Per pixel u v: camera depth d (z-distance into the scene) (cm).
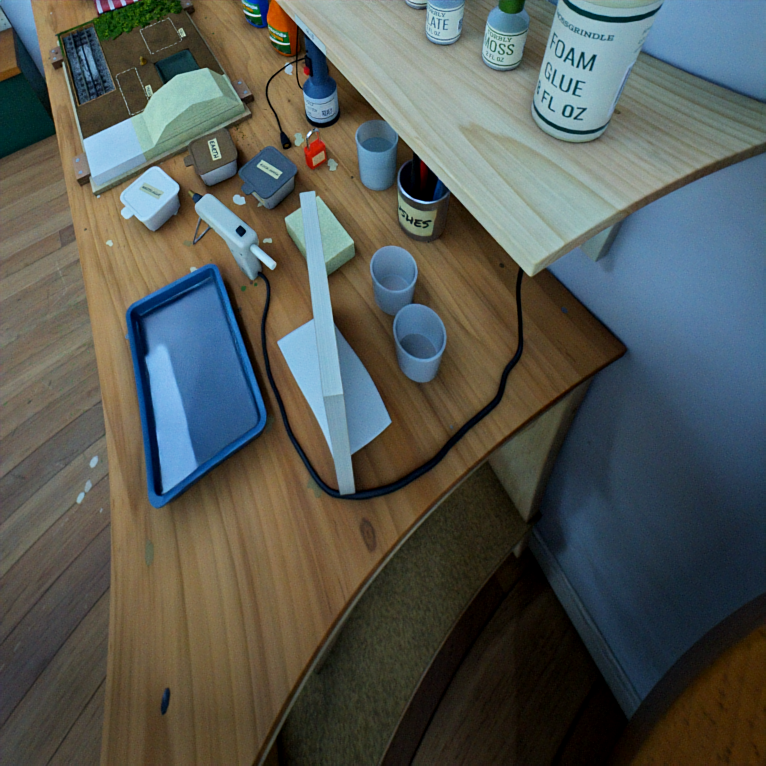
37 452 152.2
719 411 62.3
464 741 117.4
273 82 112.5
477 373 67.2
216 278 77.6
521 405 64.7
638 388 70.7
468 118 45.7
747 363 56.5
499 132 44.1
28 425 157.0
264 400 68.3
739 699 40.0
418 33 55.1
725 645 42.5
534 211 38.4
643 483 80.1
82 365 165.0
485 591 124.5
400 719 109.7
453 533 111.8
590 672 120.8
